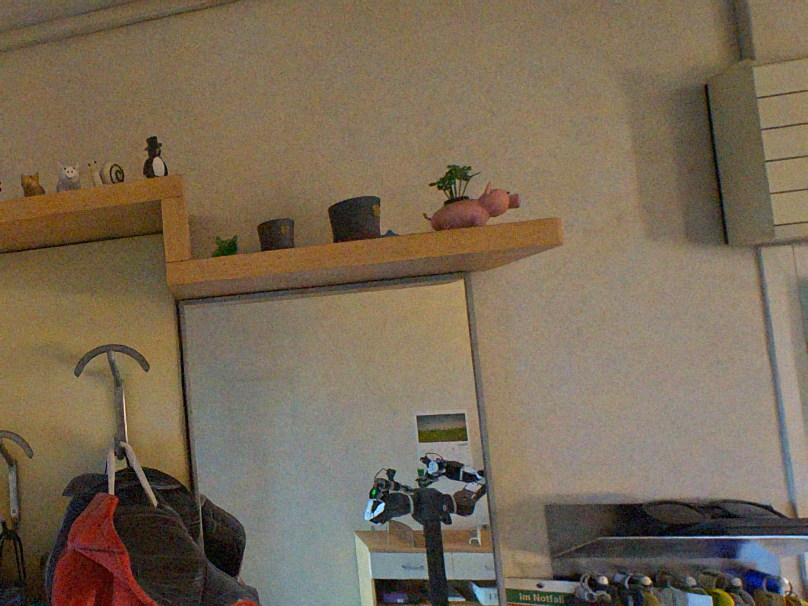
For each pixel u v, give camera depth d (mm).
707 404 624
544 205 668
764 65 581
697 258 631
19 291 797
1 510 790
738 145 597
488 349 675
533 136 673
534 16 678
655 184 643
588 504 644
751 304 618
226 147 757
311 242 727
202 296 721
